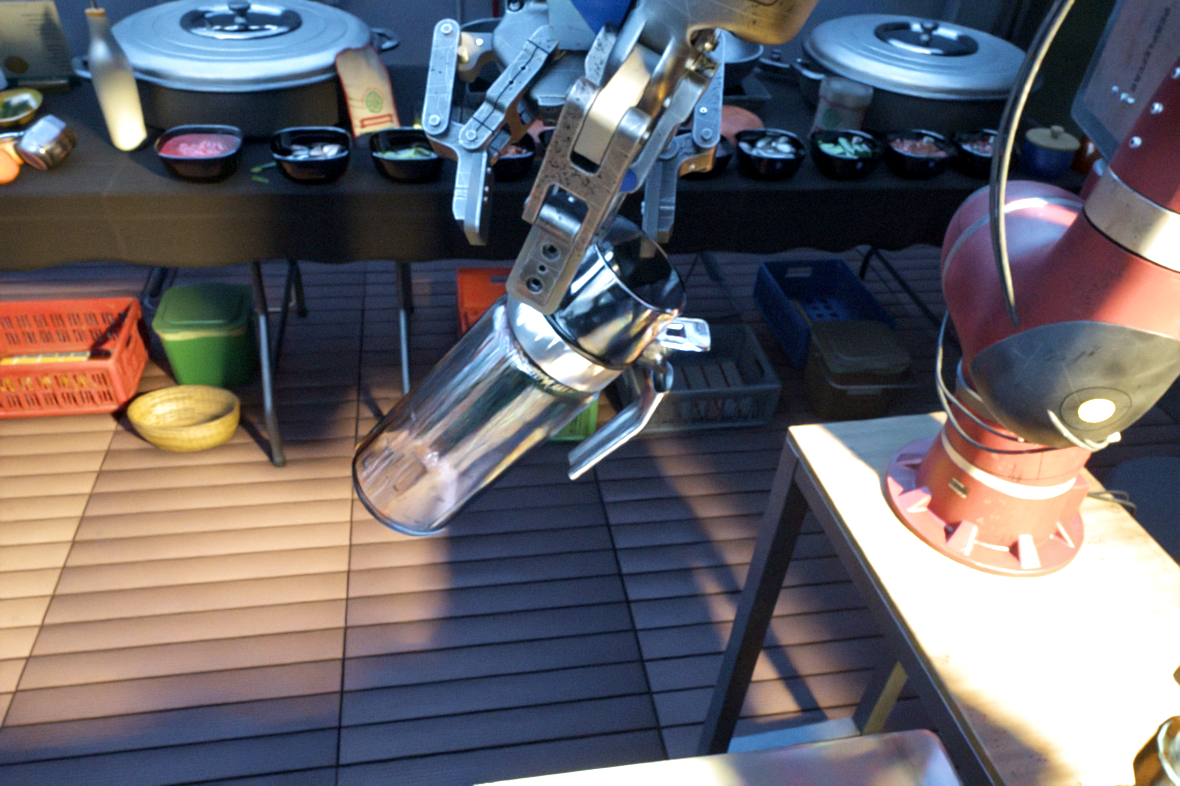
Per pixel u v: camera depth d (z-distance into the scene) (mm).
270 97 1773
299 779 1537
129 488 2053
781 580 1183
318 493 2083
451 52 406
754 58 2077
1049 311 580
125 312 2395
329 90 1845
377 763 1572
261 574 1883
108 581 1841
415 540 1996
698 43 280
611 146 256
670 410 2295
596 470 2214
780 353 2683
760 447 2328
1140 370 561
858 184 1898
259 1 2080
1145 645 829
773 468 2268
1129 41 728
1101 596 873
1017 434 646
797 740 1513
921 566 888
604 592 1909
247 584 1860
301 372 2443
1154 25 691
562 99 400
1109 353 560
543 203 288
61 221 1640
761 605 1210
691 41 268
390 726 1628
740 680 1324
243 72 1743
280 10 1998
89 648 1713
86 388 2196
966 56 2102
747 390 2288
